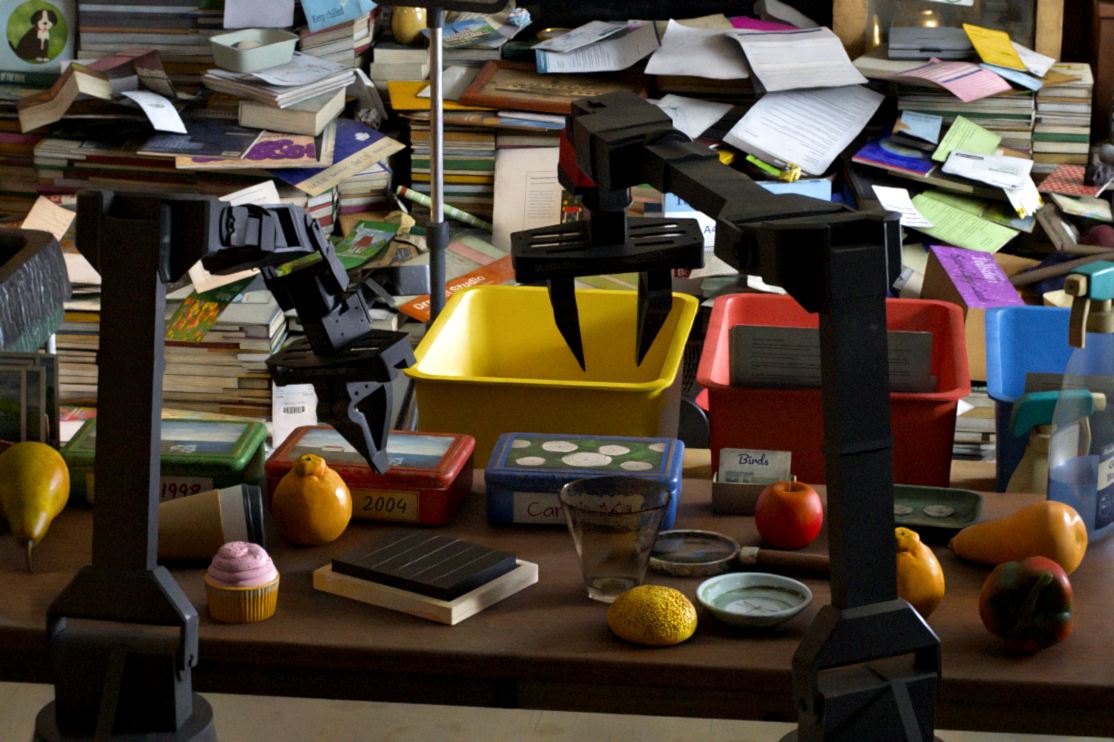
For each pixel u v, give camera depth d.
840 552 1.767
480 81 5.488
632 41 5.609
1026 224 5.166
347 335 2.202
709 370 2.970
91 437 2.490
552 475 2.398
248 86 5.339
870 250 1.744
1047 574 2.093
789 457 2.470
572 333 2.122
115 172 5.364
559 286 2.096
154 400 1.824
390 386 2.225
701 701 2.157
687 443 4.721
